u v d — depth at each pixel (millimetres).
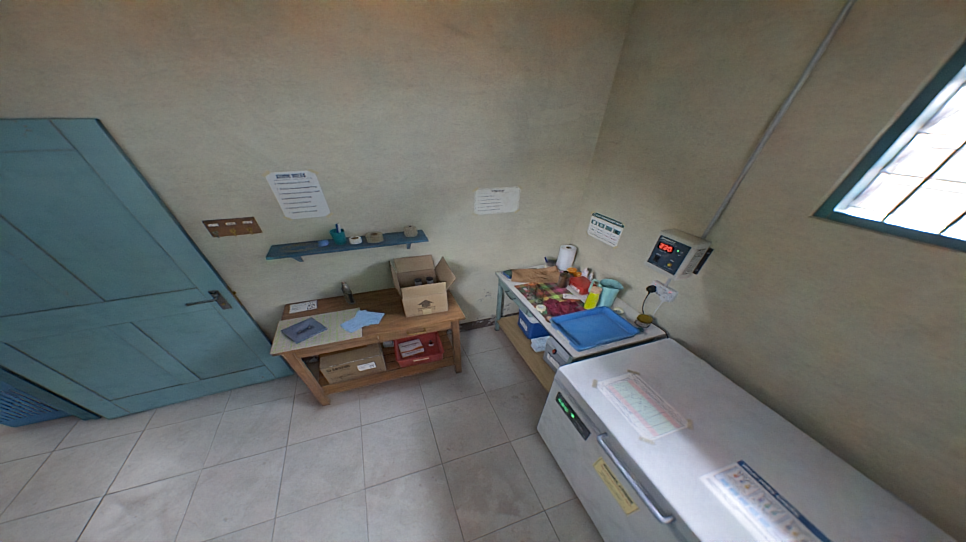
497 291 2481
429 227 1879
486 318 2675
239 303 1716
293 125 1324
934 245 833
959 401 843
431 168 1639
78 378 1661
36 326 1413
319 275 1861
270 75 1194
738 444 1074
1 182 1079
